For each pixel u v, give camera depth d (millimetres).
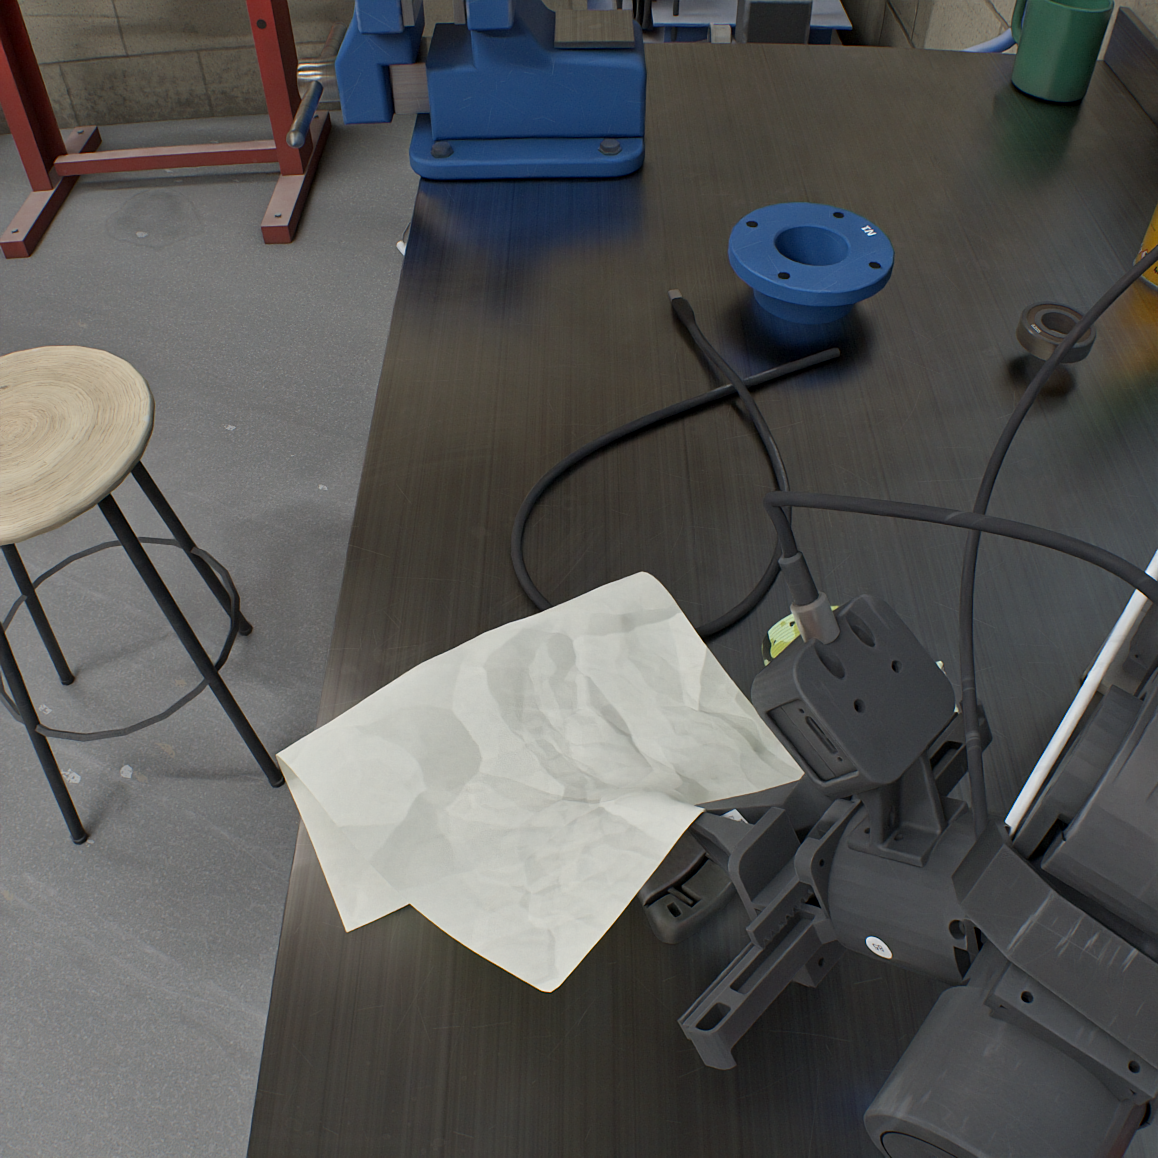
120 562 1840
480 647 530
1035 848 274
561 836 455
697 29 1595
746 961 352
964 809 335
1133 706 243
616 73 847
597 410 699
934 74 1015
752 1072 436
